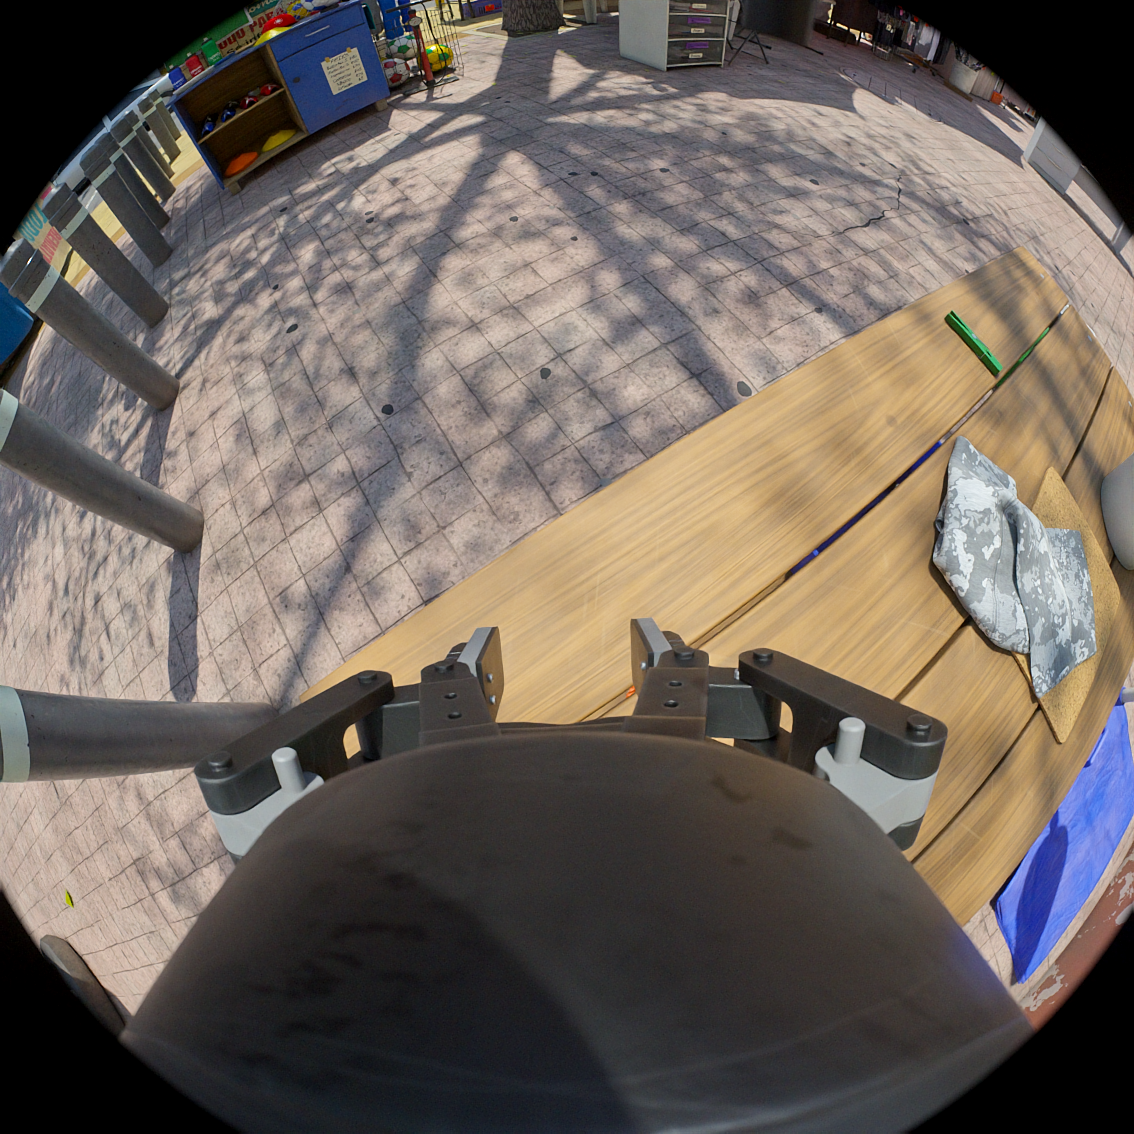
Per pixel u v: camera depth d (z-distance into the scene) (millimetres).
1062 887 679
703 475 309
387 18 1265
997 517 263
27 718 291
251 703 888
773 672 106
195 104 974
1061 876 692
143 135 1210
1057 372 322
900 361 324
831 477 305
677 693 88
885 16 1202
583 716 282
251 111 1282
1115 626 261
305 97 1188
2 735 233
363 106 1425
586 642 290
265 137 1474
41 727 312
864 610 285
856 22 1526
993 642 267
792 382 322
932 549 291
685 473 310
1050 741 250
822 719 89
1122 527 253
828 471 306
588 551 302
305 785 79
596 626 292
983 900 226
